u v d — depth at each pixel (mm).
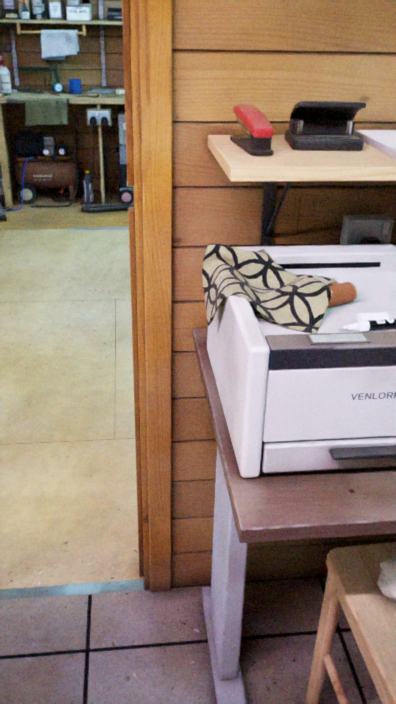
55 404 2411
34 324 3016
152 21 1034
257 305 930
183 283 1269
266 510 839
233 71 1097
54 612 1581
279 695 1400
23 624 1549
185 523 1564
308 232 1247
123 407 2402
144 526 1549
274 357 801
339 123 1056
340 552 1161
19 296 3305
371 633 1010
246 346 807
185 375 1368
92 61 4774
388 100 1147
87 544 1784
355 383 834
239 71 1098
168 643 1510
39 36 4661
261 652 1493
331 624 1210
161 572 1610
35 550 1761
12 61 4718
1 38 4641
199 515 1557
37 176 4804
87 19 4369
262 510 838
